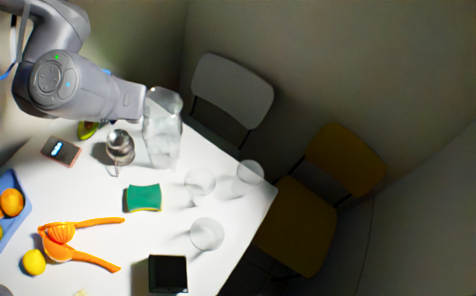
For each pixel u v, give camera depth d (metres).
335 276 0.665
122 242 0.356
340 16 0.482
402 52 0.424
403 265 0.380
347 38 0.517
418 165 0.596
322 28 0.545
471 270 0.133
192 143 0.570
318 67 0.649
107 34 0.505
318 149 0.802
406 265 0.368
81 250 0.307
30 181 0.333
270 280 0.992
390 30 0.408
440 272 0.229
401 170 0.668
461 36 0.235
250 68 0.817
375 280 0.448
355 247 0.686
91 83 0.177
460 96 0.339
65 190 0.369
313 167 0.980
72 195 0.370
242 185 0.533
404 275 0.348
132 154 0.453
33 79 0.120
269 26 0.644
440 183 0.407
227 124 1.141
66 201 0.355
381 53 0.476
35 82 0.123
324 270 0.770
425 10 0.285
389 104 0.560
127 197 0.398
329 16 0.503
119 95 0.278
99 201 0.391
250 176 0.557
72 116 0.177
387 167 0.709
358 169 0.751
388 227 0.569
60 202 0.347
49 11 0.128
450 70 0.329
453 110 0.384
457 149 0.373
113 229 0.366
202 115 1.216
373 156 0.696
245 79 0.778
